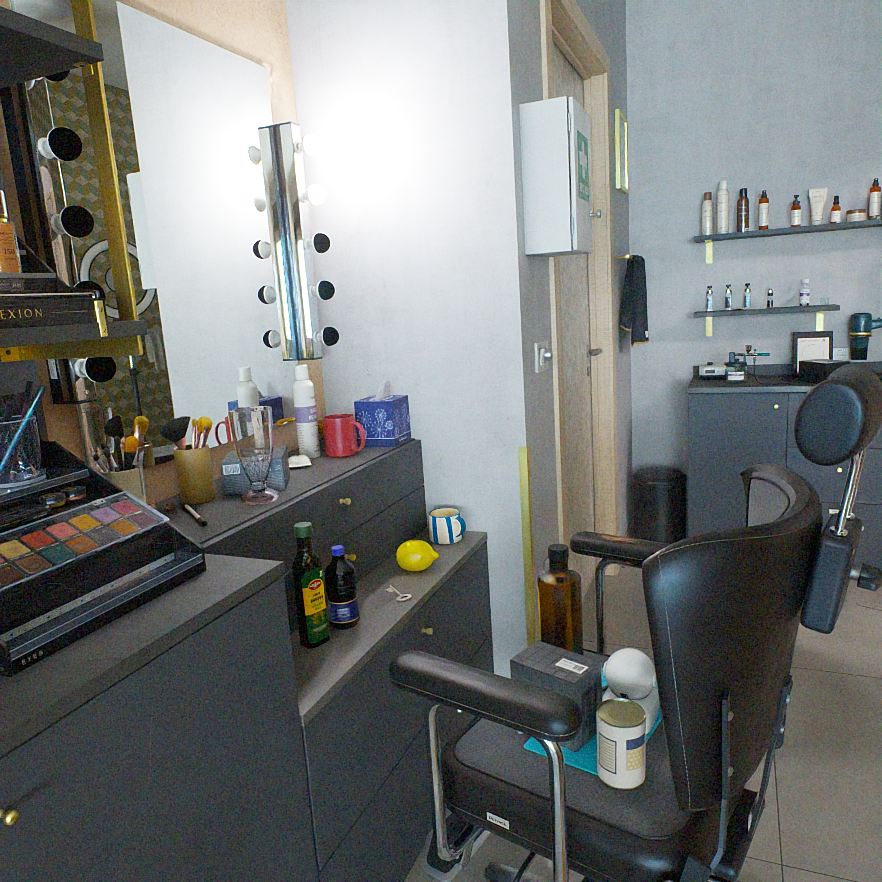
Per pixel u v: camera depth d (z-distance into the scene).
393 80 1.772
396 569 1.696
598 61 2.626
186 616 0.887
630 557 1.458
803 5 3.005
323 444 1.946
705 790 0.931
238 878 0.975
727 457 3.110
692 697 0.888
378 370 1.954
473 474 1.906
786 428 2.994
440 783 1.073
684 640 0.867
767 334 3.313
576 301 2.732
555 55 2.375
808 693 2.177
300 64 1.860
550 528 2.081
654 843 0.973
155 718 0.831
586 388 2.934
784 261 3.225
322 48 1.828
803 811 1.699
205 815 0.912
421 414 1.930
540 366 1.917
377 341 1.937
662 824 1.001
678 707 0.890
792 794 1.757
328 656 1.295
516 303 1.765
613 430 3.039
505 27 1.643
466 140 1.731
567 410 2.614
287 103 1.856
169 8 1.470
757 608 0.884
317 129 1.879
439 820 1.082
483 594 1.905
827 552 0.919
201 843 0.906
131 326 1.014
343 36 1.799
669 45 3.229
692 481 3.189
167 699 0.849
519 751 1.178
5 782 0.661
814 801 1.729
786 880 1.508
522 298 1.781
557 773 0.928
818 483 2.989
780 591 0.901
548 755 0.929
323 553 1.489
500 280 1.769
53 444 1.109
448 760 1.181
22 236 1.176
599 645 1.570
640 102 3.323
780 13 3.042
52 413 1.232
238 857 0.975
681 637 0.866
